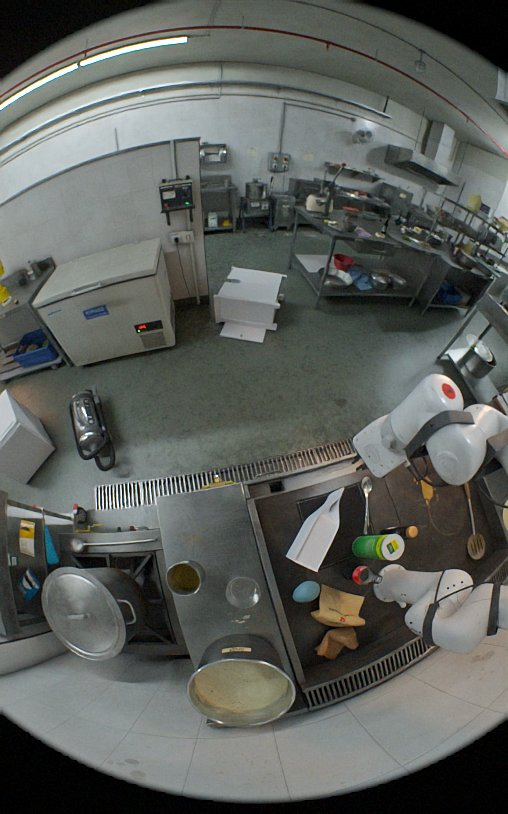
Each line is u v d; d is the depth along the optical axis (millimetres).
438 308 2924
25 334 1797
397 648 338
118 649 420
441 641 191
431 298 2459
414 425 295
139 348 1936
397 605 484
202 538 602
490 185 2225
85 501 1334
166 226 1674
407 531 508
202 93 1684
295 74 1464
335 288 2418
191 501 658
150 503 1477
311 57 893
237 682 296
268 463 1602
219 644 391
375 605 492
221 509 652
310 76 1488
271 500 675
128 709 214
